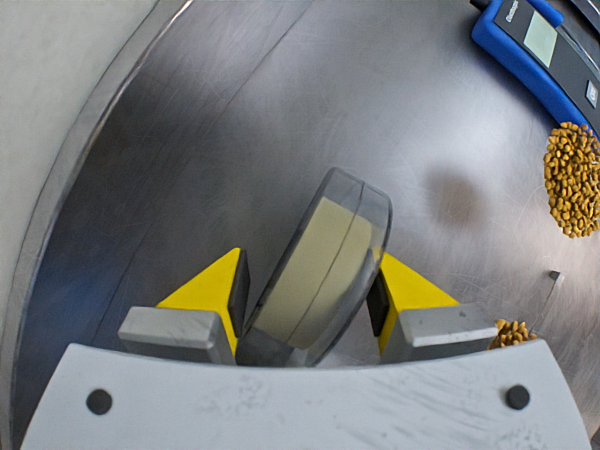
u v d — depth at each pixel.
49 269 0.105
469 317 0.064
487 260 0.167
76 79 0.082
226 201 0.178
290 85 0.171
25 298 0.097
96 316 0.177
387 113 0.168
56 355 0.144
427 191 0.168
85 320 0.163
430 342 0.060
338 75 0.169
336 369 0.054
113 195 0.124
